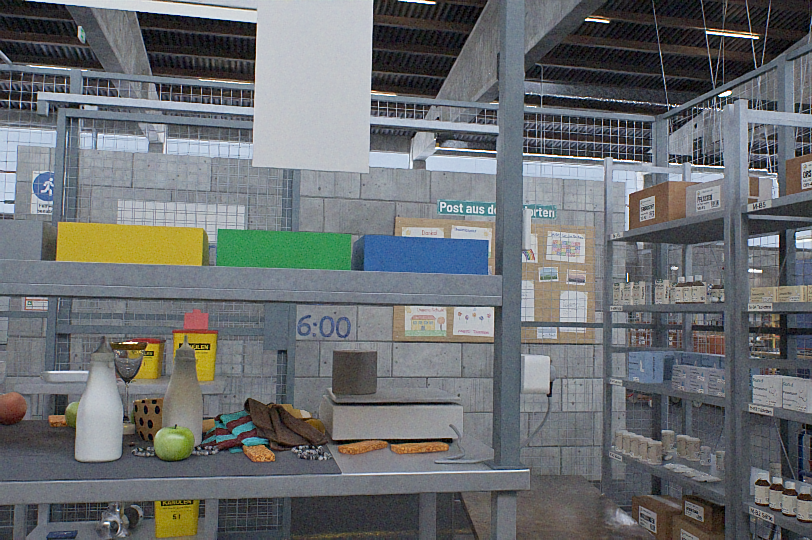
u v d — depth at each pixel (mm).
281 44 1430
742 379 2754
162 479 1306
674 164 24334
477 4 18166
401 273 1417
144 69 20596
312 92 1437
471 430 5300
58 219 3633
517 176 1475
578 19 13562
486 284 1450
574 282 5503
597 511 2857
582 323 4221
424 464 1470
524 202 5474
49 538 3157
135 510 3352
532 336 5415
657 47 20479
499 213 1489
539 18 15051
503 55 1497
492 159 27211
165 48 20212
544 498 3045
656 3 18737
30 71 3698
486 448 1663
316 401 5090
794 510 2523
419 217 5307
